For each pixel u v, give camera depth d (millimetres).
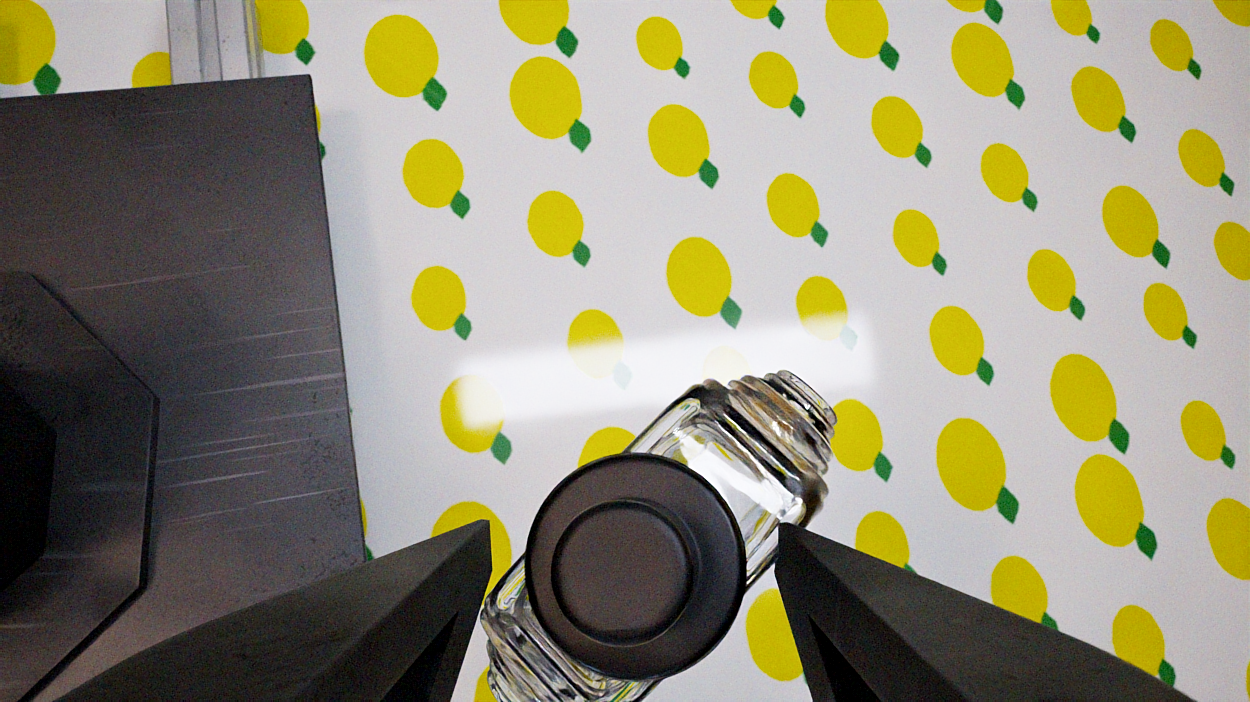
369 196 491
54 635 369
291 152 442
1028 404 521
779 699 461
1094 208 559
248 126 442
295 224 434
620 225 509
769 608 471
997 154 558
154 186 428
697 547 114
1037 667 83
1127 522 513
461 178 501
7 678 363
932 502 498
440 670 119
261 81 448
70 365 395
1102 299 545
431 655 120
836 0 567
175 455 401
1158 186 570
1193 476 526
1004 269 539
